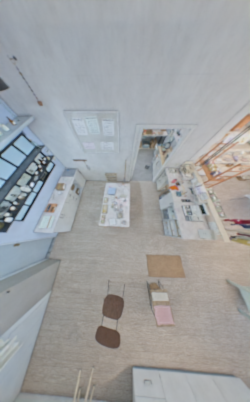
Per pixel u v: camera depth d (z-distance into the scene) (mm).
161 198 2861
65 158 2438
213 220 1749
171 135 3220
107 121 1526
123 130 1670
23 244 1803
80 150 2157
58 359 1628
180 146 1935
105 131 1688
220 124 1513
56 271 2203
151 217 2840
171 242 2499
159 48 895
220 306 1913
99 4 727
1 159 1358
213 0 700
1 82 652
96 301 1972
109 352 1657
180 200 2125
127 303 1951
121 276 2167
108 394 1465
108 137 1801
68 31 834
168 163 2453
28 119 1439
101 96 1244
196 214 1899
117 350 1666
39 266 1931
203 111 1356
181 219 1912
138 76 1066
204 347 1669
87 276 2175
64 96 1258
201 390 1341
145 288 2061
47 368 1586
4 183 1401
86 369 1576
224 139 2177
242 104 1265
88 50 921
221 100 1234
